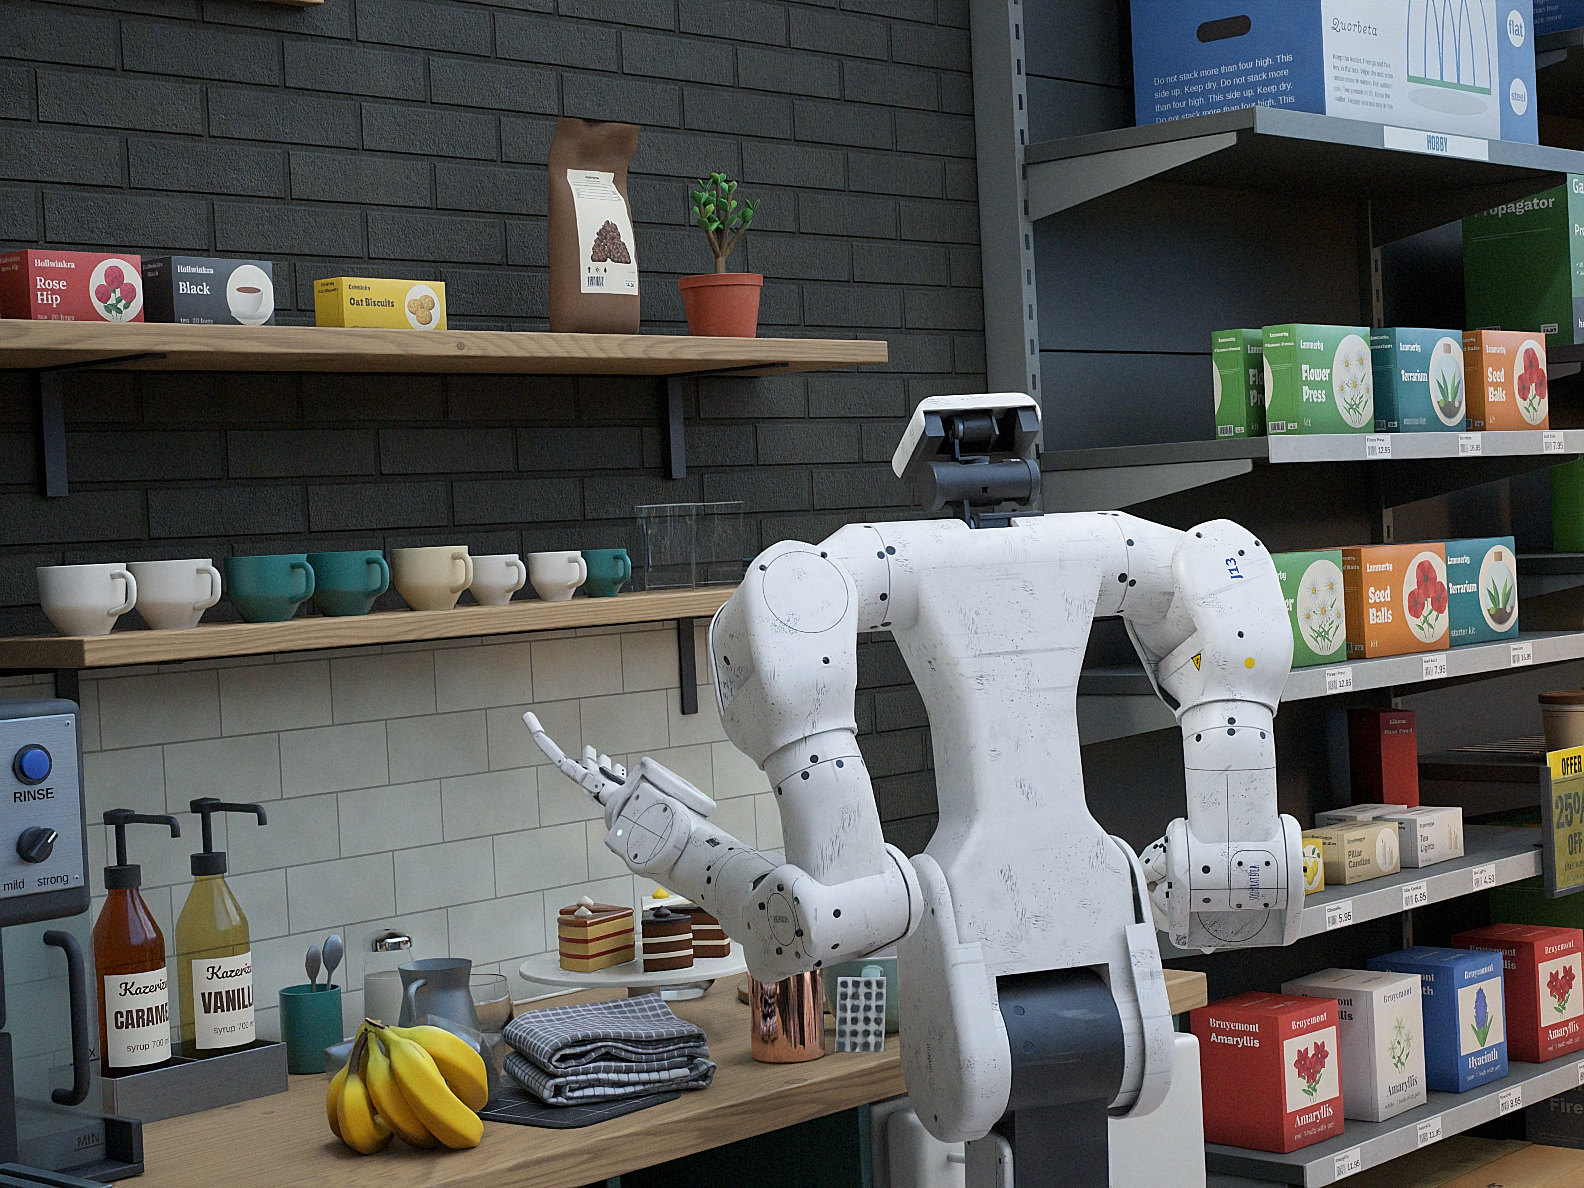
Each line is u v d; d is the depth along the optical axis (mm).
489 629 2941
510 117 3278
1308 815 4448
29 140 2795
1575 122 5194
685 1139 2579
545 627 3001
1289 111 3690
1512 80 4195
